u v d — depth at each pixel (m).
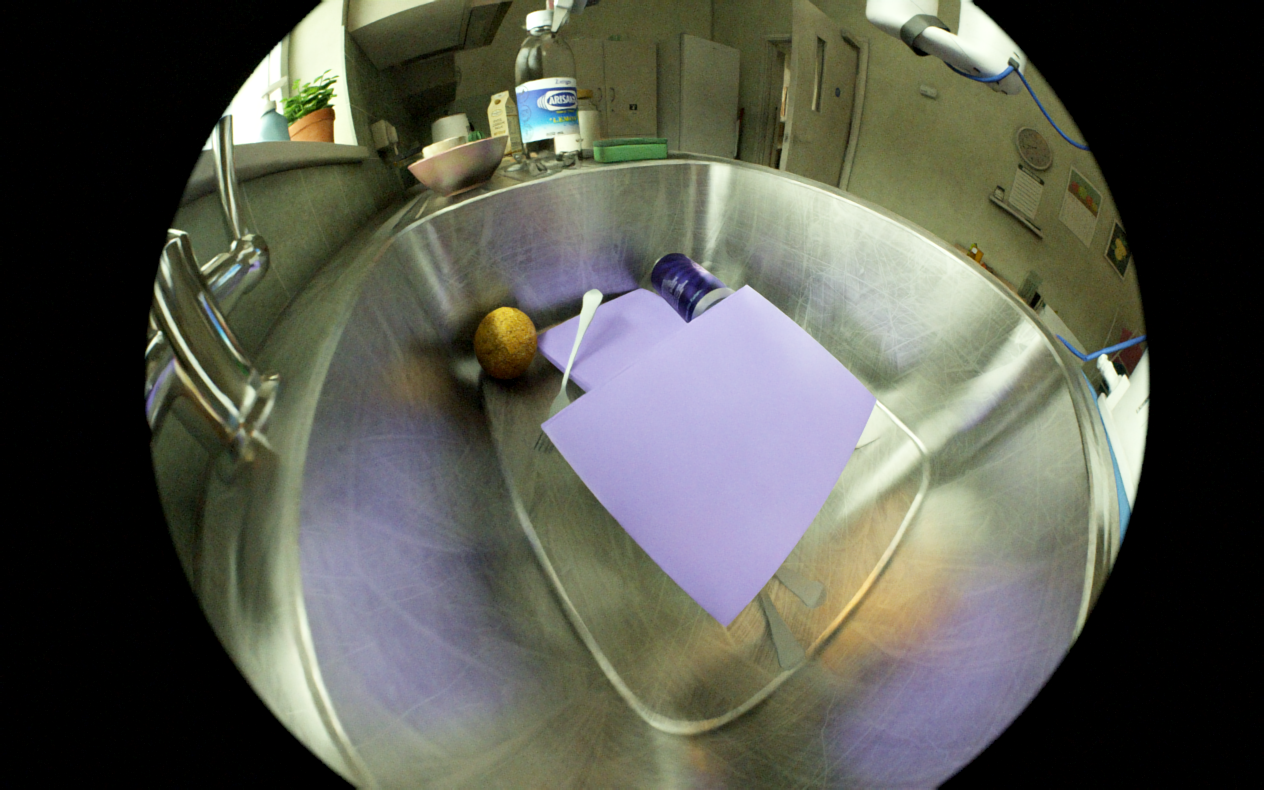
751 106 1.766
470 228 0.218
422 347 0.166
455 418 0.173
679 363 0.210
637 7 1.026
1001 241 0.743
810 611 0.137
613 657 0.127
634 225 0.316
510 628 0.084
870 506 0.182
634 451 0.174
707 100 1.510
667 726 0.091
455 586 0.074
